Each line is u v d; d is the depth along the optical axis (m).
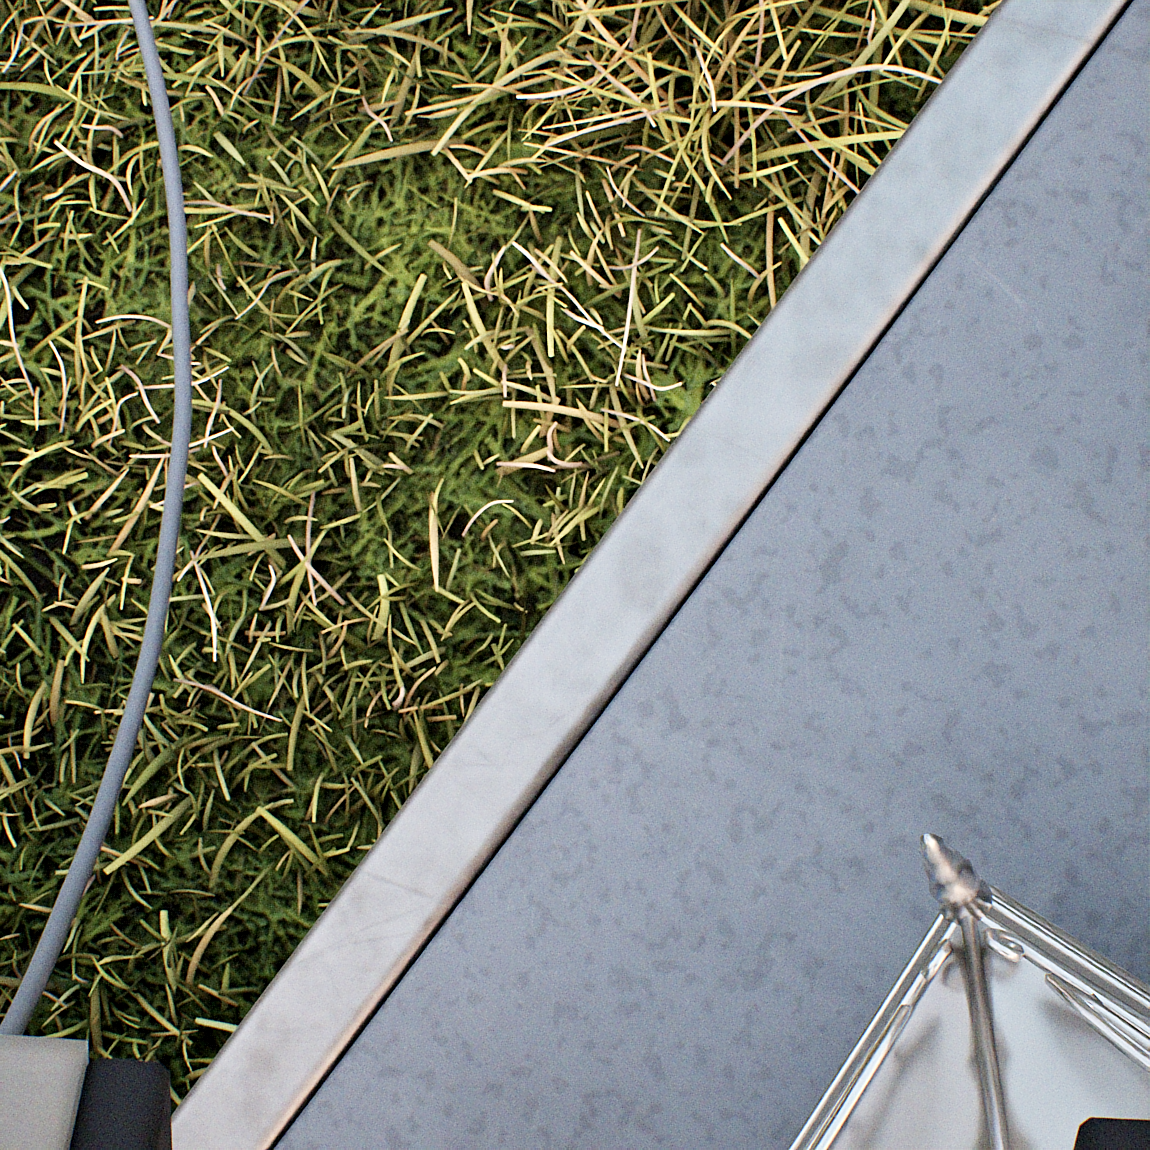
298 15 1.001
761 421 0.309
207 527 0.988
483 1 0.981
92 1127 0.067
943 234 0.306
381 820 0.953
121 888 0.982
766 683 0.306
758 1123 0.300
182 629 0.986
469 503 0.960
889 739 0.301
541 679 0.313
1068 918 0.293
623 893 0.308
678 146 0.942
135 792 0.980
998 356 0.303
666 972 0.305
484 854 0.313
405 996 0.314
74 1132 0.067
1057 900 0.294
